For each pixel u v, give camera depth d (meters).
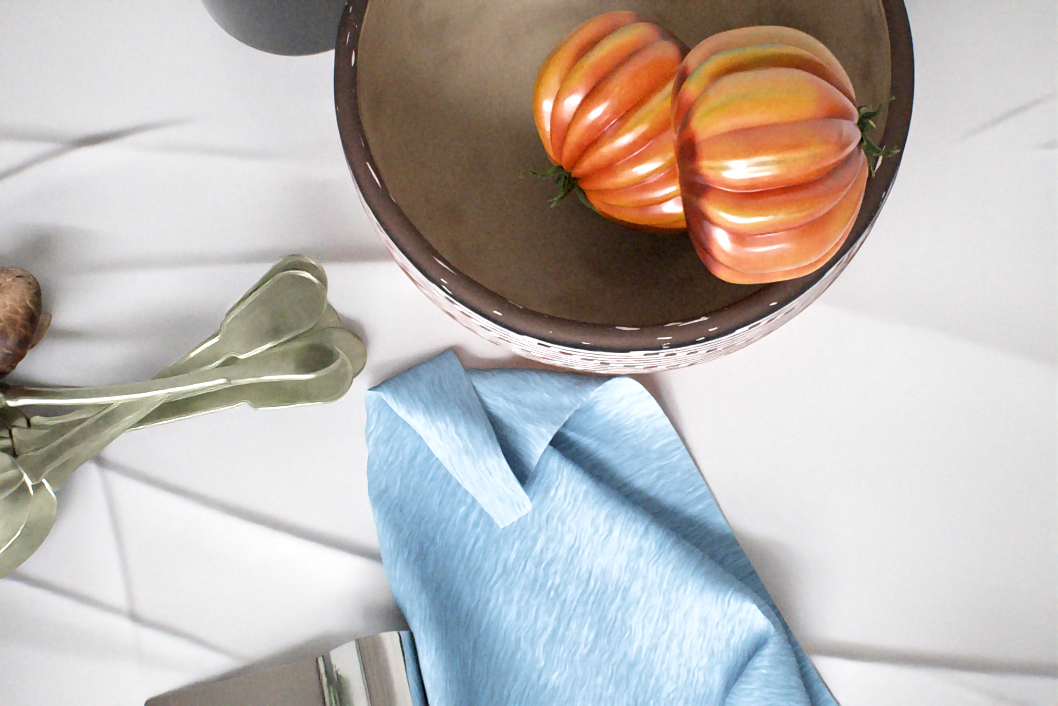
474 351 0.967
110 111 1.000
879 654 0.928
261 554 0.949
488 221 0.963
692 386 0.960
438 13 0.972
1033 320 0.961
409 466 0.950
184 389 0.920
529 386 0.948
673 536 0.931
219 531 0.952
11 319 0.941
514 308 0.874
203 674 0.937
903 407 0.954
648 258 0.961
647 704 0.925
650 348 0.872
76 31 1.010
